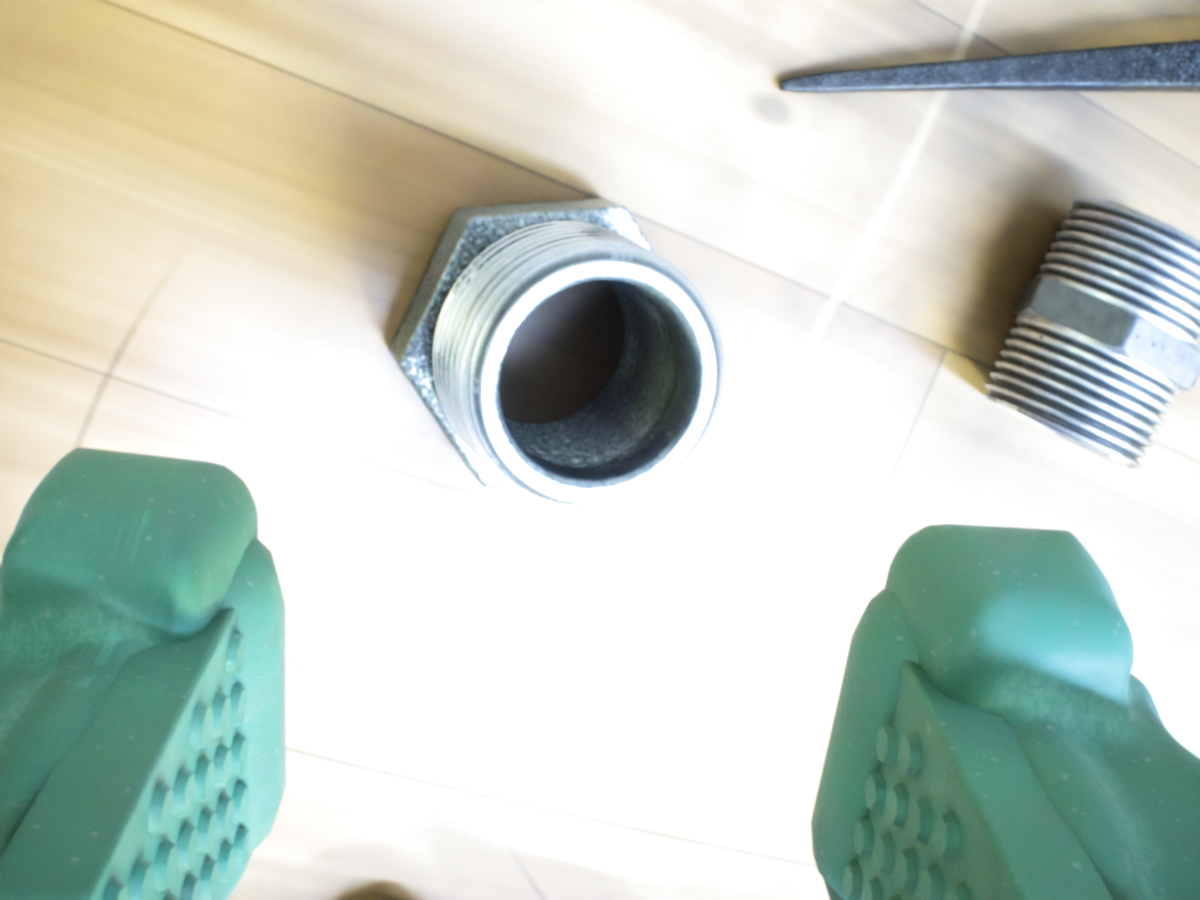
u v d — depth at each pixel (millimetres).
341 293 177
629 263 157
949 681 89
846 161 194
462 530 191
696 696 210
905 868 87
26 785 71
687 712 211
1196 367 188
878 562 214
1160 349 186
